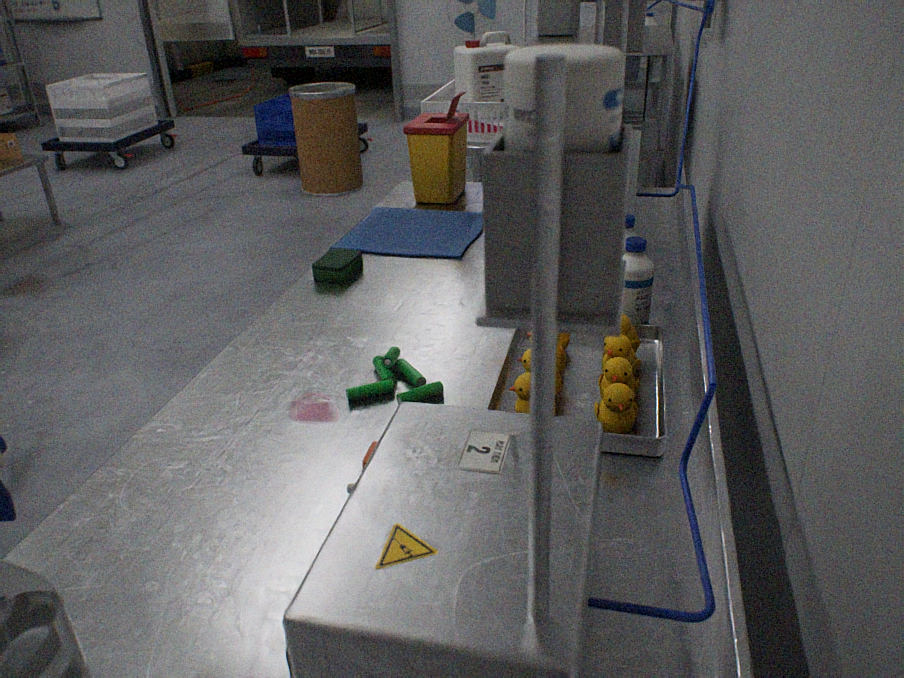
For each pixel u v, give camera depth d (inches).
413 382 40.95
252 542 30.70
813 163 30.35
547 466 17.05
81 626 27.12
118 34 286.35
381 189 195.98
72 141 225.88
